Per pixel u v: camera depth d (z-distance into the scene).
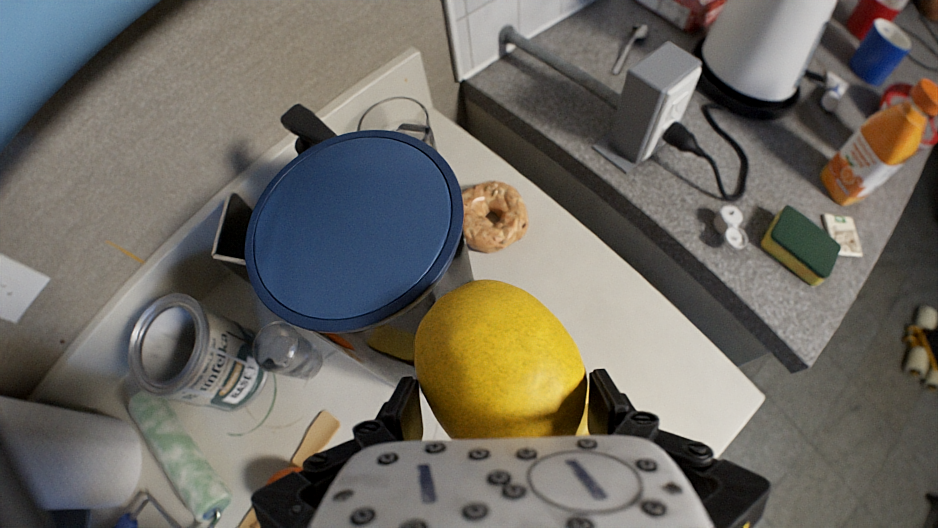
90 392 0.474
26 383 0.399
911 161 0.468
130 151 0.337
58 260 0.348
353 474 0.113
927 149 0.471
